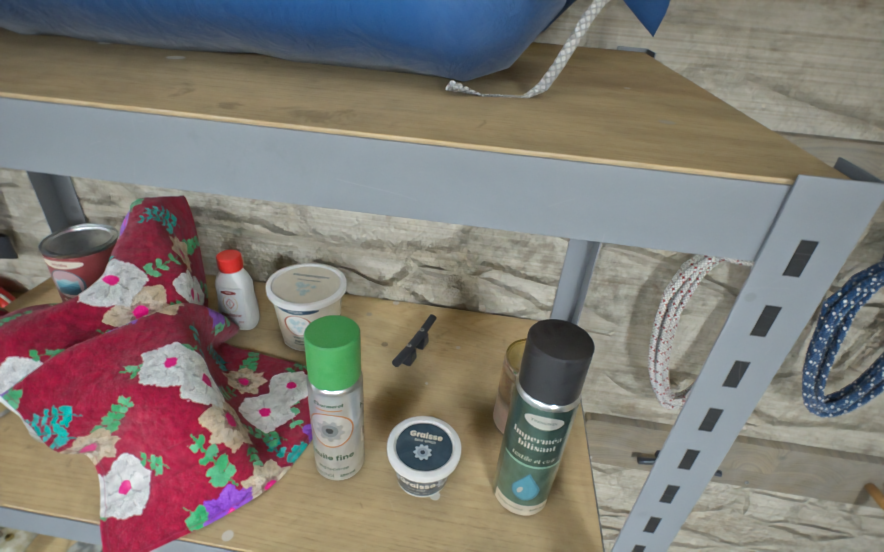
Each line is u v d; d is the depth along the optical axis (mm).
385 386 662
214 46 364
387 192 243
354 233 782
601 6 304
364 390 654
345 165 239
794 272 232
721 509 1013
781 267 232
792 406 843
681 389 858
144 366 492
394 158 233
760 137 274
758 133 282
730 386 274
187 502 485
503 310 821
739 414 284
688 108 327
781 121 607
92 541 499
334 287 693
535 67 430
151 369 490
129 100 250
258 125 235
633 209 230
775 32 559
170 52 370
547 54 507
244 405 598
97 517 485
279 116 244
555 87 358
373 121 248
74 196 816
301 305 649
